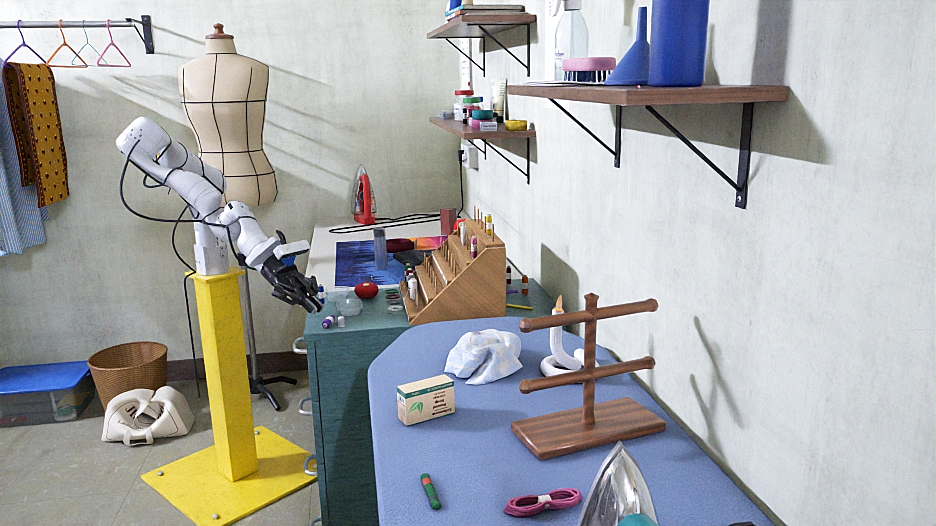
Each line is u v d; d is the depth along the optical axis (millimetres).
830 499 788
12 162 2717
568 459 1010
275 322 3263
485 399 1202
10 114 2507
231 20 2909
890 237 676
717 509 888
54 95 2773
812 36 769
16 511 2278
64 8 2797
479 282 1628
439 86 3118
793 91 808
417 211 3244
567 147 1652
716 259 1004
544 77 1804
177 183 1736
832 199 754
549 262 1867
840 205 742
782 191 840
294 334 3293
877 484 714
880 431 705
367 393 1652
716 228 998
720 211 984
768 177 867
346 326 1629
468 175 3053
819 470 804
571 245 1669
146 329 3171
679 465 989
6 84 2483
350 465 1691
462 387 1251
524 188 2085
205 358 2337
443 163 3208
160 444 2680
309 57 2997
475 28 2064
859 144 709
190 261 3128
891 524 698
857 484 743
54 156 2732
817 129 771
